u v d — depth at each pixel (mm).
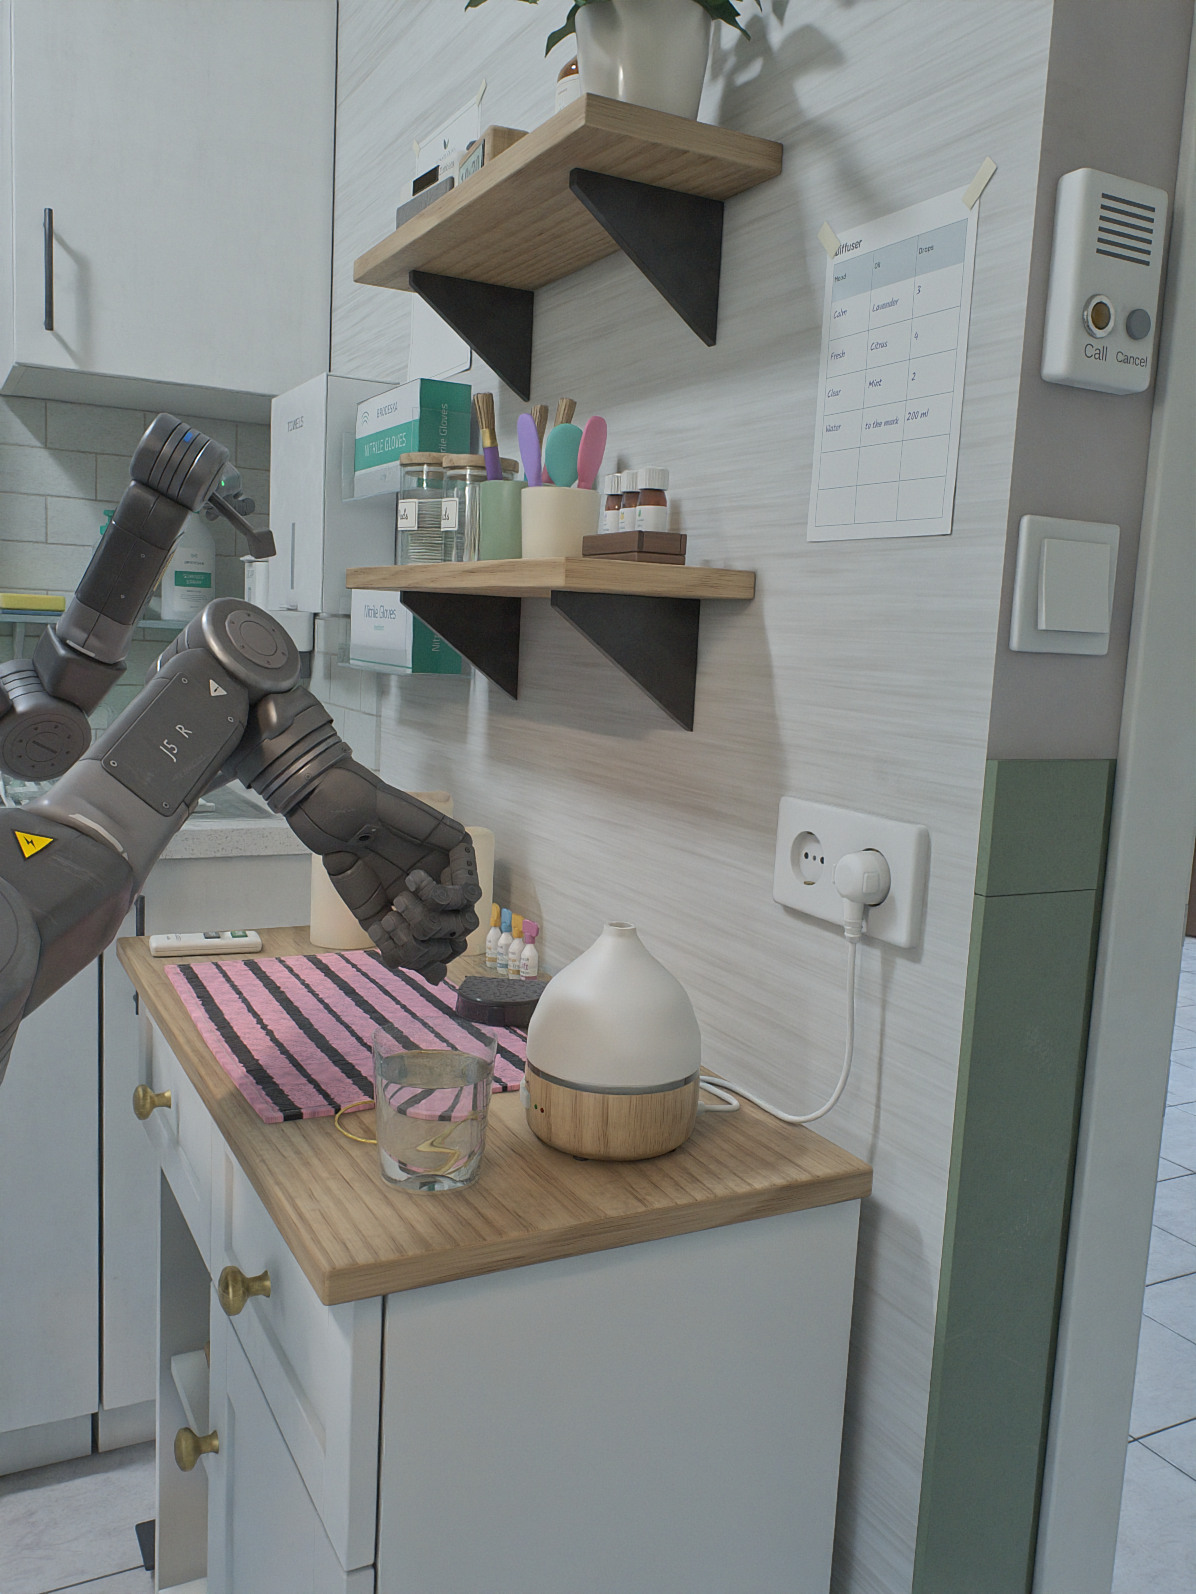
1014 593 781
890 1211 879
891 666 868
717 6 958
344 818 765
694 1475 828
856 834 887
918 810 847
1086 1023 869
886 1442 887
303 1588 829
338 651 1939
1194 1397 2115
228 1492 1005
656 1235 773
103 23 1767
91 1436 1877
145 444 1182
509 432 1403
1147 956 870
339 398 1654
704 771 1073
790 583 965
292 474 1784
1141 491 823
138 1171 1748
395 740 1746
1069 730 823
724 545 1041
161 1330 1380
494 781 1455
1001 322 776
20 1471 1794
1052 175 754
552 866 1329
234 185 1873
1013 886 806
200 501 1213
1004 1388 867
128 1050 1719
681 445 1095
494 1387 750
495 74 1418
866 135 881
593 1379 781
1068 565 786
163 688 692
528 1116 854
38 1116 1678
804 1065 960
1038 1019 833
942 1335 836
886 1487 887
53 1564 1625
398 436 1497
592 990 826
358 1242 709
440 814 788
